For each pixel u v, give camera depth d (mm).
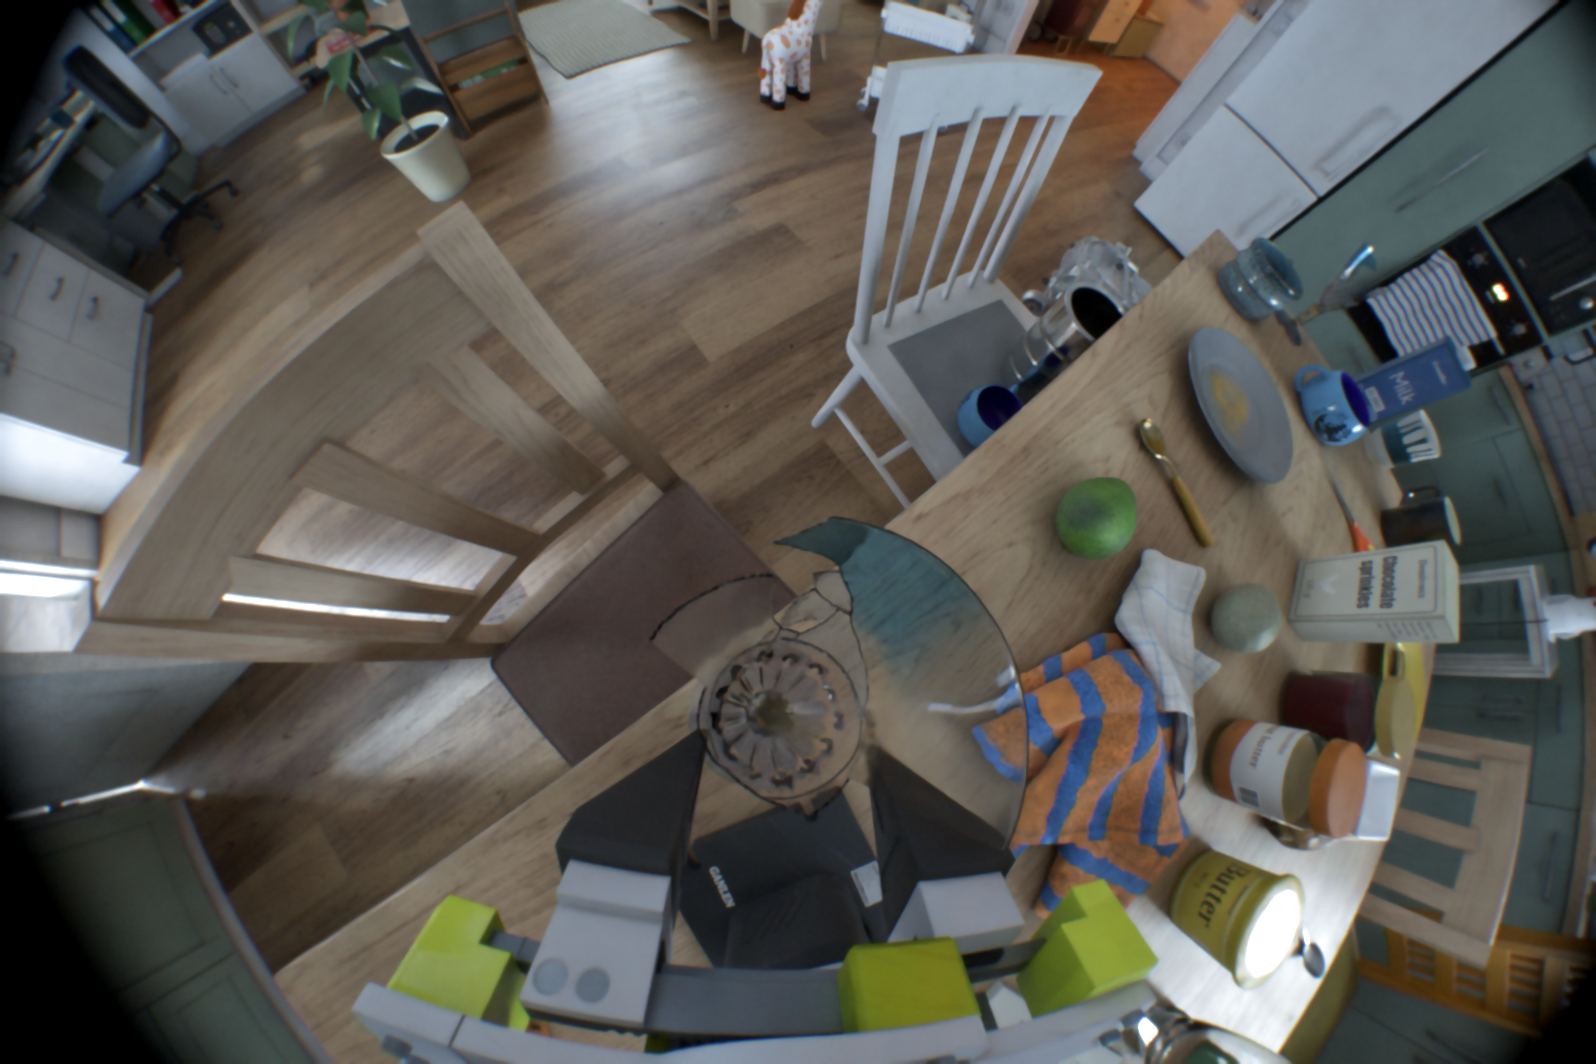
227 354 819
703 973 56
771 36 1204
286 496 167
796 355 1149
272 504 159
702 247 1215
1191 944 207
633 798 81
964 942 61
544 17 1637
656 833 72
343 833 574
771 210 1304
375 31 681
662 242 1200
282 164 1082
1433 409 988
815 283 1234
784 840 201
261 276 921
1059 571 285
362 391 181
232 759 527
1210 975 197
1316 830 159
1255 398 380
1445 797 603
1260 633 240
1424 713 851
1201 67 1366
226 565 140
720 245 1227
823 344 1173
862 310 583
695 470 1015
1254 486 350
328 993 103
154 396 696
